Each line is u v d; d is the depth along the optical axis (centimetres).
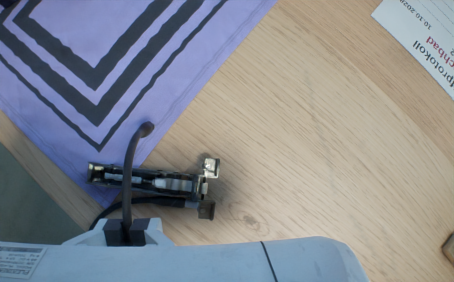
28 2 29.3
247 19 29.6
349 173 29.0
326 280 11.0
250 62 29.4
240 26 29.5
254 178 28.8
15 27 29.1
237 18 29.5
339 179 29.0
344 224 28.8
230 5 29.6
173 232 28.4
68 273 12.0
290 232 28.6
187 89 29.1
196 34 29.4
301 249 13.4
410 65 29.8
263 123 29.1
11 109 28.6
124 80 29.0
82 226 28.2
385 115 29.4
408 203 29.0
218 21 29.5
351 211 28.8
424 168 29.2
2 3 27.8
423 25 30.0
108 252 13.6
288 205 28.8
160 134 28.8
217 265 12.7
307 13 29.8
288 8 29.8
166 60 29.2
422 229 28.9
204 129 29.0
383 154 29.2
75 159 28.5
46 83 28.8
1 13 29.1
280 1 29.8
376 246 28.7
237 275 12.0
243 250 13.6
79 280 11.6
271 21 29.7
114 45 29.2
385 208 28.9
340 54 29.7
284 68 29.4
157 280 11.8
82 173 28.4
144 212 28.5
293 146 29.1
